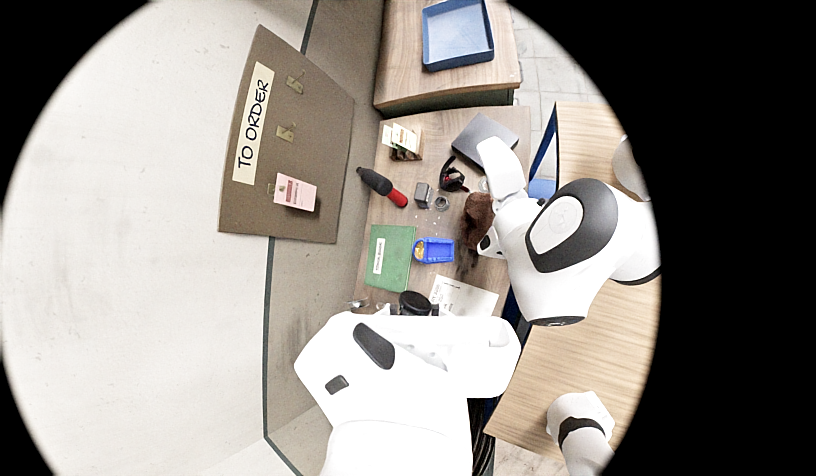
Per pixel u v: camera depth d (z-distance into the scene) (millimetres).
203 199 312
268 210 401
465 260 485
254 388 513
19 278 122
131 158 207
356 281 738
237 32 227
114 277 233
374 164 662
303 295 569
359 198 647
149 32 138
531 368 420
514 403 445
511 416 447
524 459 840
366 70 496
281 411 629
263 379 531
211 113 268
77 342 198
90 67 109
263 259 442
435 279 545
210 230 338
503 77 288
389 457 69
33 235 130
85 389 208
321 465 524
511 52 251
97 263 210
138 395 284
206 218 326
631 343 224
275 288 488
